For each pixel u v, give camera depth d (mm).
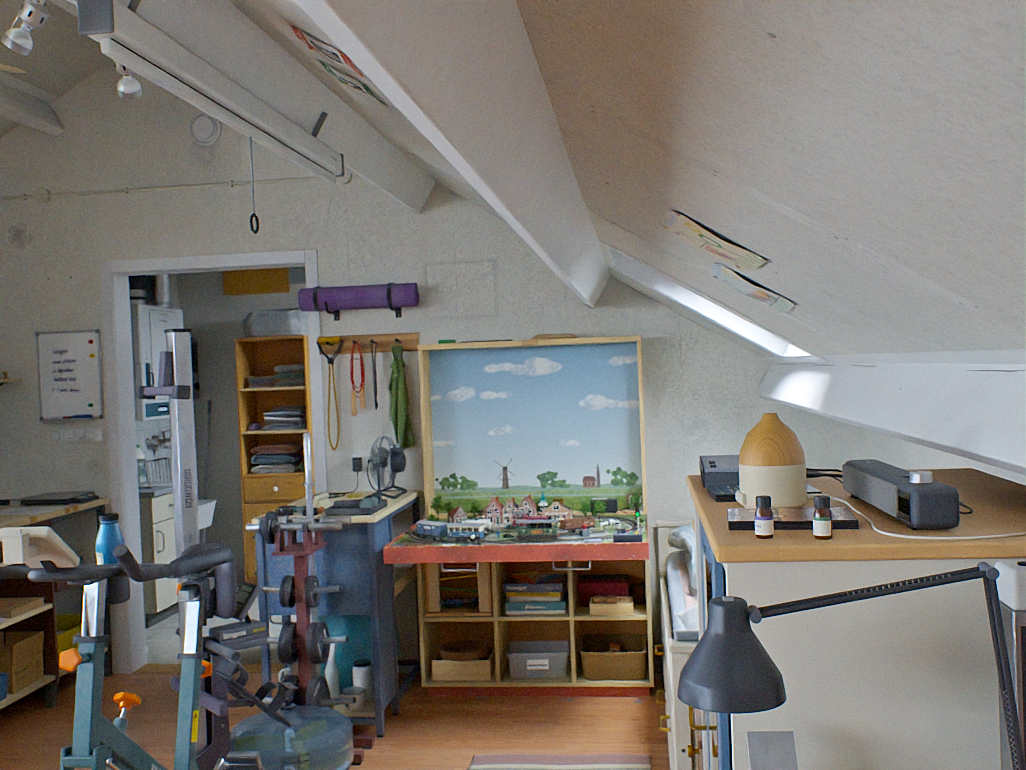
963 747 1391
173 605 6389
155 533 6064
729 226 1800
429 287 4911
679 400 4775
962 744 1391
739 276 2376
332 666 4297
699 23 893
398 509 4503
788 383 3925
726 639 1178
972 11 622
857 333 2257
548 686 4499
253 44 2634
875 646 1402
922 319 1687
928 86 765
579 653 4526
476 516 4523
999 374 1726
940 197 1008
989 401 1702
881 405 2380
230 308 7372
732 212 1659
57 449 5167
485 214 4869
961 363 1953
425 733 4129
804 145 1082
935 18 656
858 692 1407
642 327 4789
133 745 2575
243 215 5018
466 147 1250
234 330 7372
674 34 956
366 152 3811
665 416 4785
